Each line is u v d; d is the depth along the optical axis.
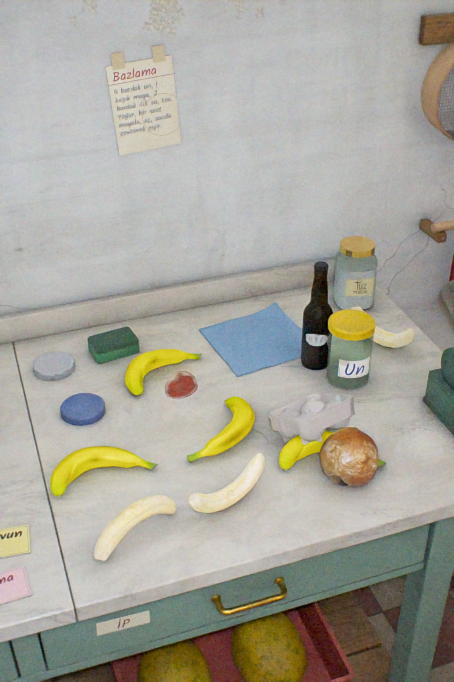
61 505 1.364
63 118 1.575
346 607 1.978
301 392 1.613
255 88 1.671
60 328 1.793
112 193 1.690
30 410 1.575
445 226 1.913
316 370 1.674
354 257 1.789
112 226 1.730
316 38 1.656
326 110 1.750
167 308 1.857
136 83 1.583
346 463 1.362
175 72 1.599
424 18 1.689
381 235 1.973
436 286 2.117
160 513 1.307
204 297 1.874
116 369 1.684
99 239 1.736
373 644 1.889
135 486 1.400
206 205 1.776
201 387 1.631
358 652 1.882
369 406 1.574
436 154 1.901
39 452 1.475
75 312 1.784
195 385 1.636
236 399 1.554
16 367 1.694
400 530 1.348
